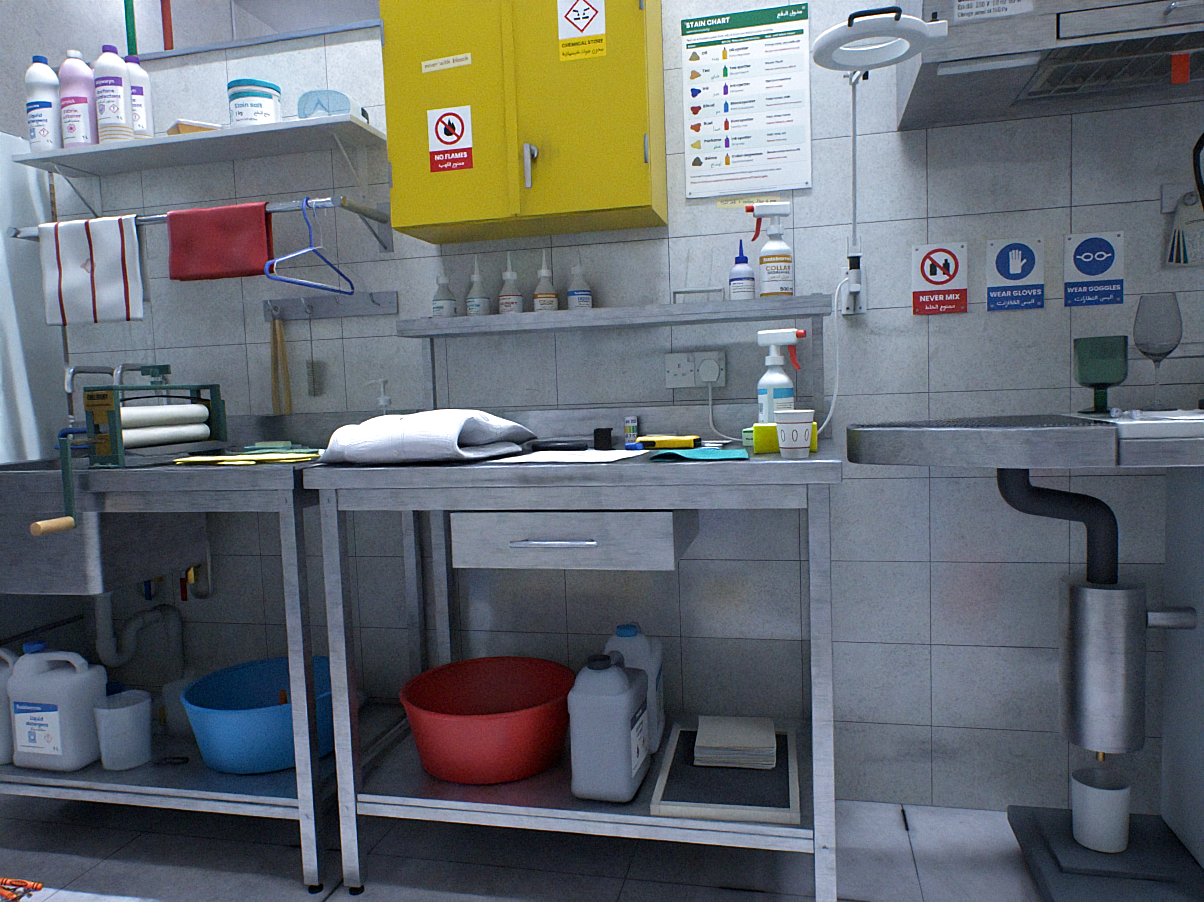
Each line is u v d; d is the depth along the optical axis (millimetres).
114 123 2263
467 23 1953
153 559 2116
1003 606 2022
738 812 1624
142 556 2081
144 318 2495
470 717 1761
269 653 2494
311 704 1807
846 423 2069
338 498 1746
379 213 2242
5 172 2382
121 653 2301
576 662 2279
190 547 2244
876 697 2107
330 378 2375
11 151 2401
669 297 2141
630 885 1813
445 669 2101
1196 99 1839
